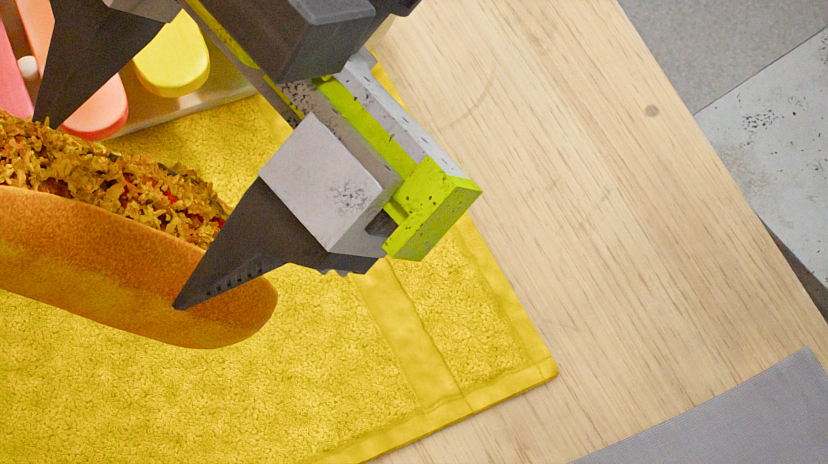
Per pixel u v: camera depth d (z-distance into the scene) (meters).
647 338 1.102
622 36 1.187
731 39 2.276
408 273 1.113
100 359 1.088
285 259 0.750
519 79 1.173
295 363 1.088
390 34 1.186
